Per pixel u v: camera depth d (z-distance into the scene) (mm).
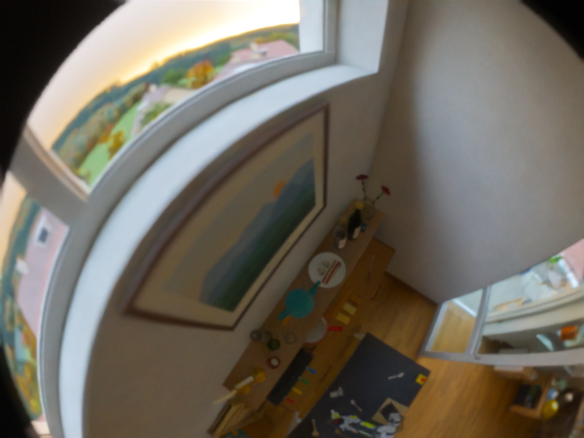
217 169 264
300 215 630
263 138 293
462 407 1735
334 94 375
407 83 553
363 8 192
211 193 262
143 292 221
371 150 937
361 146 775
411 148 873
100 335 151
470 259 1254
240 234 404
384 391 1309
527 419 1376
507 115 370
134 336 232
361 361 1402
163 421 387
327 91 347
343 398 1296
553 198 439
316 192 635
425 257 1627
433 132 709
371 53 368
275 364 854
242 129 263
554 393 867
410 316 2214
